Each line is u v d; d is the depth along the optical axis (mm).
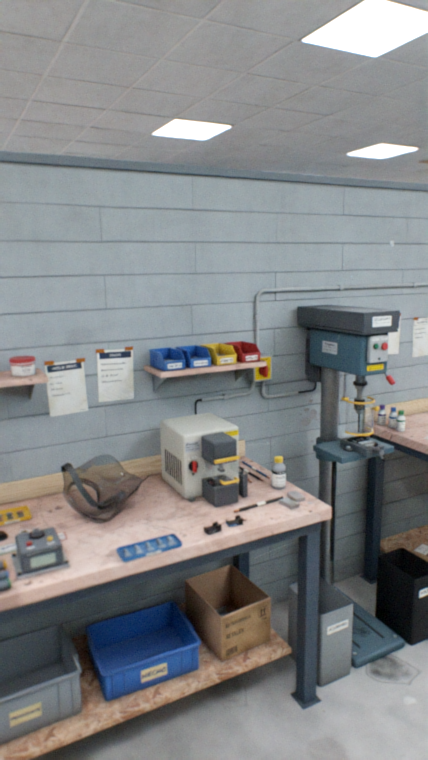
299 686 2166
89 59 3336
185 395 2362
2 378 1857
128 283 2157
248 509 1977
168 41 3087
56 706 1832
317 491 2809
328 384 2479
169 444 2152
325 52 3284
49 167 1952
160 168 2130
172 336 2286
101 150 5893
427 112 4616
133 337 2205
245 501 2045
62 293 2045
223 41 3097
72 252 2037
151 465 2317
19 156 1891
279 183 2401
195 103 4264
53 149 5806
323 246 2567
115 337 2169
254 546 1892
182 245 2236
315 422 2725
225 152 6096
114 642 2219
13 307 1973
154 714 2119
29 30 2920
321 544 2643
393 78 3760
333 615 2198
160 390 2299
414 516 3197
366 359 2216
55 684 1816
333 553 2643
